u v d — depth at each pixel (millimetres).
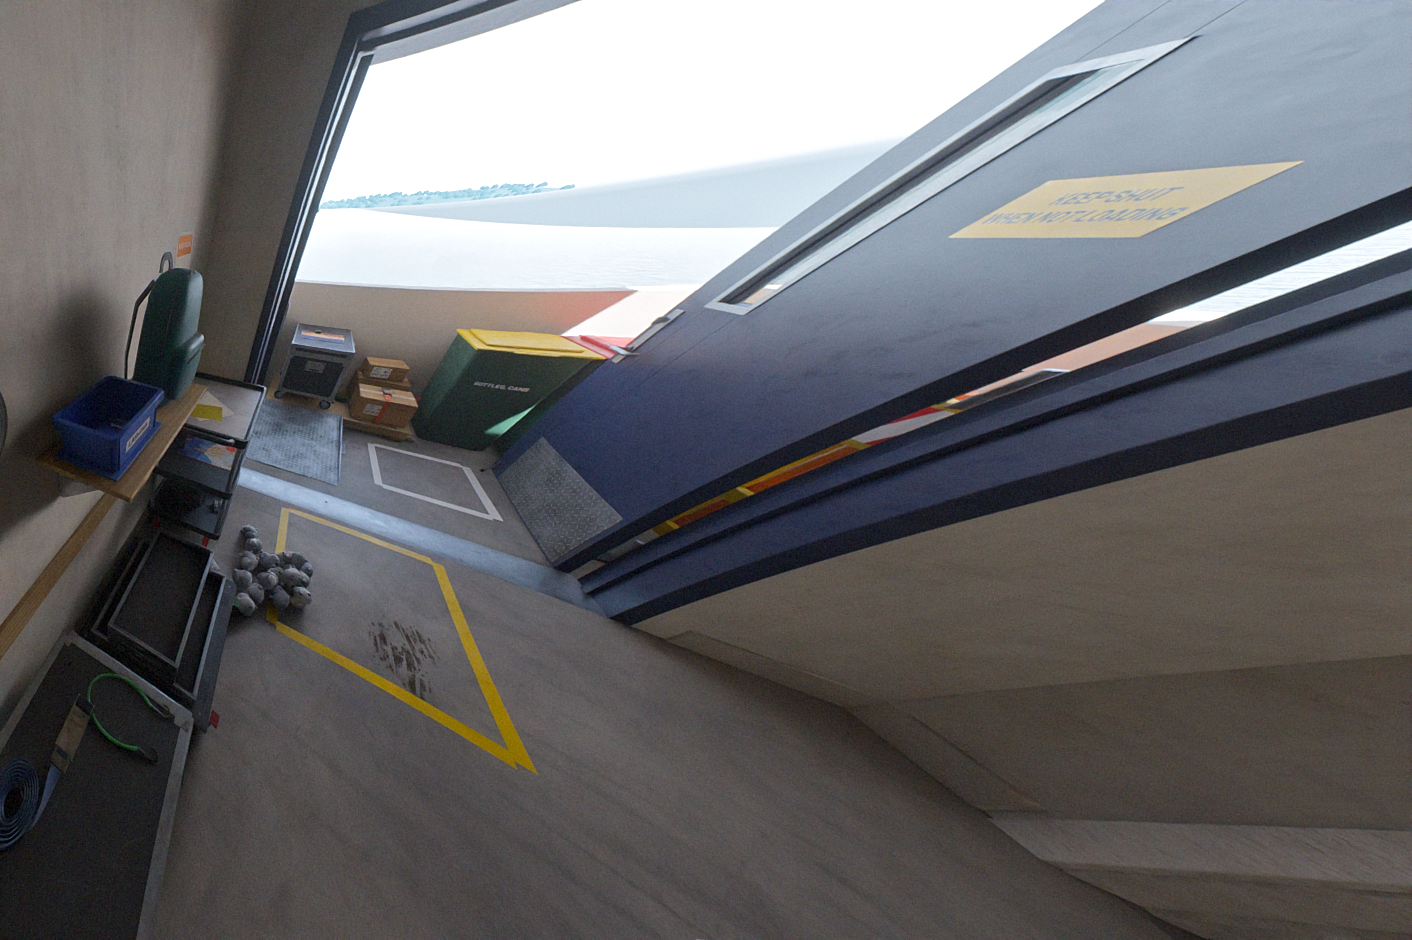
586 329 2808
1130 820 1409
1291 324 1193
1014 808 1490
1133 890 1415
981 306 1402
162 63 921
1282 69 1337
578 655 1688
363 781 1282
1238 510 1250
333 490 2472
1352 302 1173
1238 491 1236
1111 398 1272
